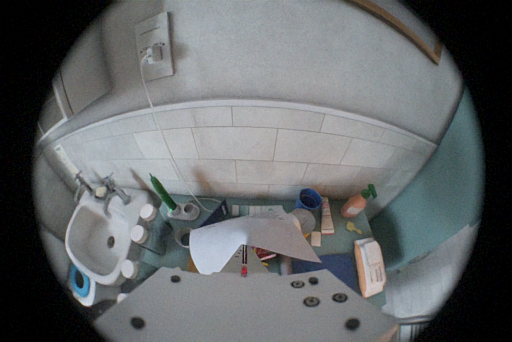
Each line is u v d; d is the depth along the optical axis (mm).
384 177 437
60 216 431
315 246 405
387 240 561
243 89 270
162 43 169
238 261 119
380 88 232
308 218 365
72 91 94
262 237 192
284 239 222
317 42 188
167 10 120
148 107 263
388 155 357
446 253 277
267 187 476
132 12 90
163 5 107
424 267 417
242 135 331
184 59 211
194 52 203
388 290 672
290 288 64
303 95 276
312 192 438
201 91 268
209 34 179
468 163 133
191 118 293
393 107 259
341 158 377
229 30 177
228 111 286
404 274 573
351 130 308
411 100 227
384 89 231
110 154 354
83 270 198
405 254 408
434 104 202
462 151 160
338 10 126
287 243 212
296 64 227
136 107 272
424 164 373
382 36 138
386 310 571
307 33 177
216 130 320
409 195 461
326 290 57
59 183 460
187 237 404
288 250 191
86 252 321
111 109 257
